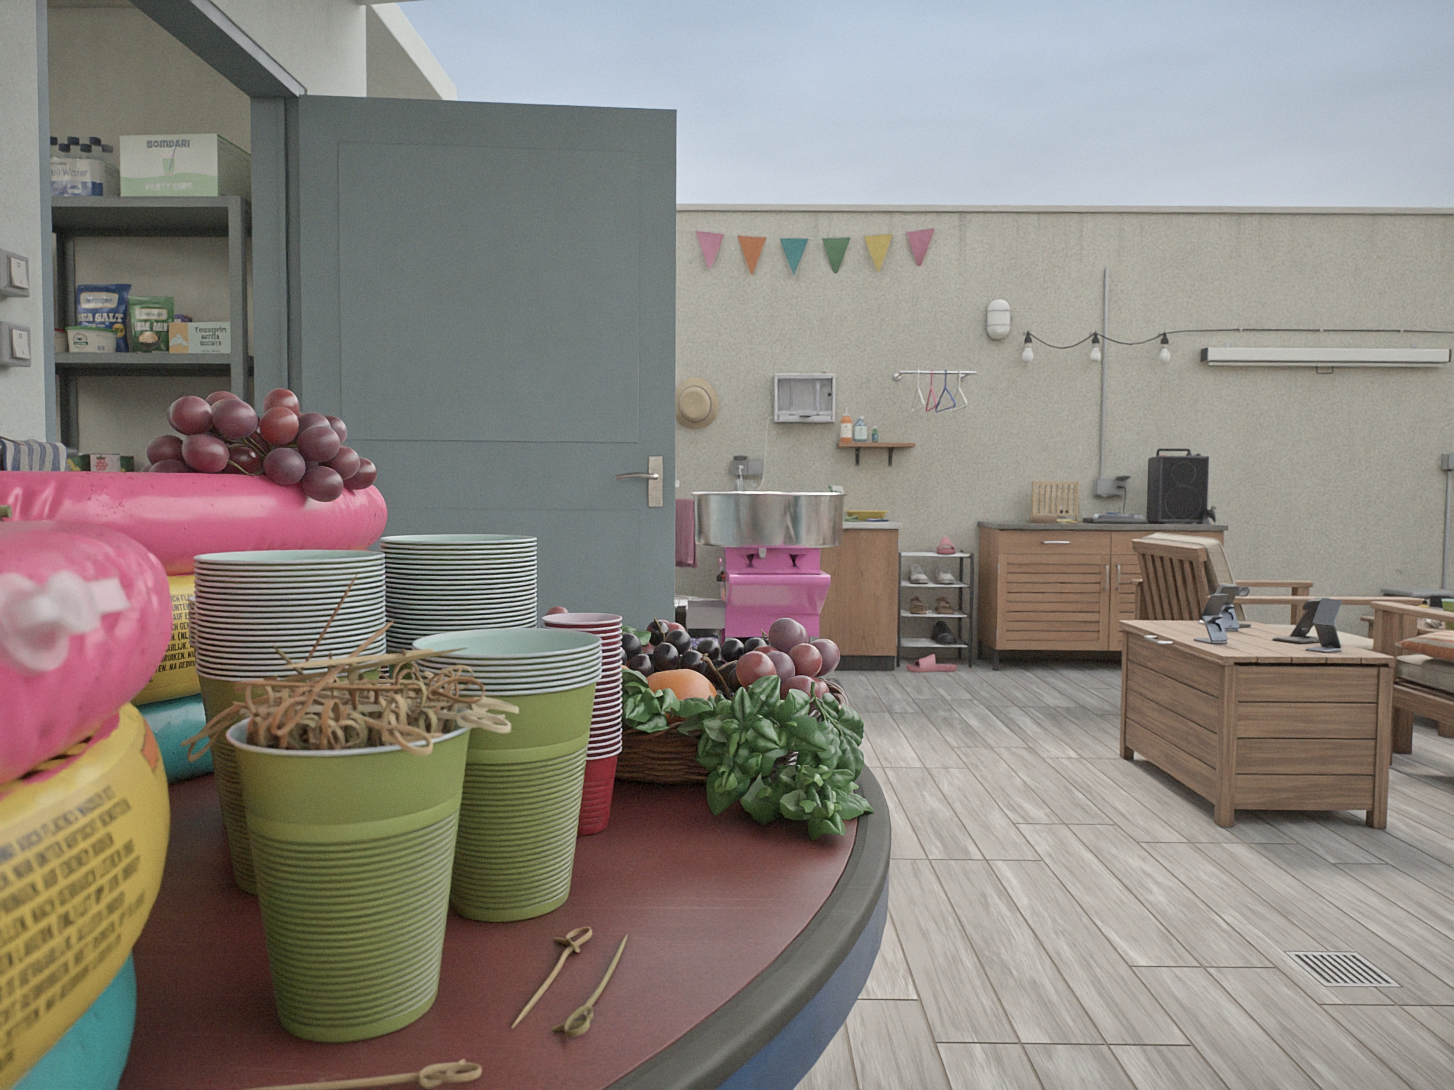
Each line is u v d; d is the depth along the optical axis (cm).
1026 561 548.3
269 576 51.9
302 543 82.0
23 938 25.0
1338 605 300.6
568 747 51.6
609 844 62.8
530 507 302.1
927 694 488.8
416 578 61.1
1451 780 346.0
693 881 57.0
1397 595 571.9
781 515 316.4
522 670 49.3
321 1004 39.7
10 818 26.1
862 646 546.8
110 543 34.4
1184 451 589.7
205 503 72.6
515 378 299.6
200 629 53.1
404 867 39.9
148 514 68.7
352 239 293.5
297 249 296.6
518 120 296.4
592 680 52.3
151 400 335.3
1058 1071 170.0
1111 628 549.5
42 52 186.7
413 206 294.6
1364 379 586.4
